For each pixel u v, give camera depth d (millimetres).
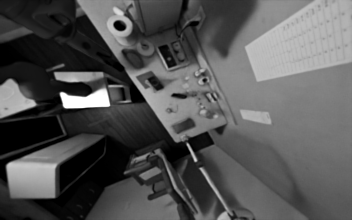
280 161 656
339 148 354
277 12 300
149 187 1569
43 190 928
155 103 841
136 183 1762
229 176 1273
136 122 1759
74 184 1779
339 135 335
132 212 1276
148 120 1774
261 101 523
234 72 569
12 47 1349
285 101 421
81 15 1349
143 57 756
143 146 1873
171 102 854
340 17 222
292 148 521
